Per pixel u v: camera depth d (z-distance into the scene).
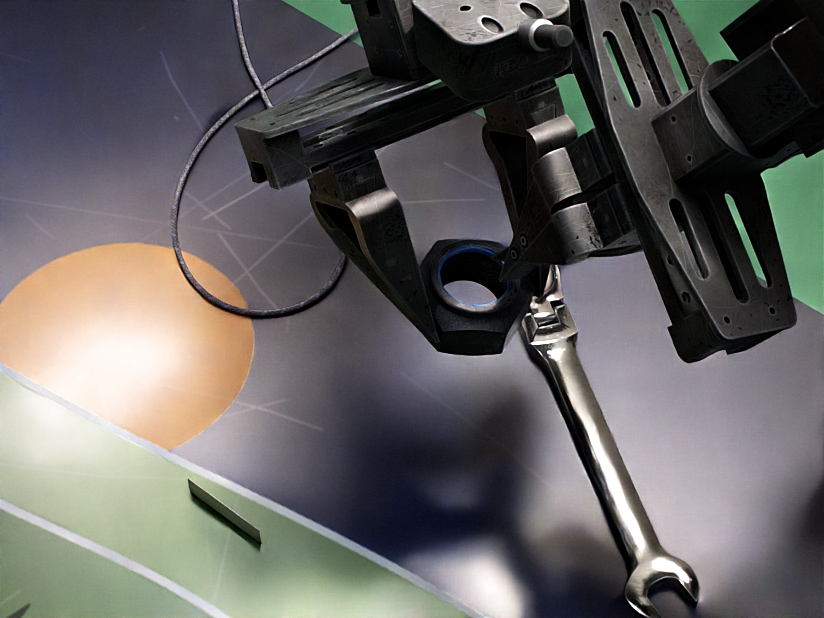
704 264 0.711
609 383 0.920
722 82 0.688
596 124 0.737
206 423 0.911
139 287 0.962
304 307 0.952
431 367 0.928
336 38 1.068
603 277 0.960
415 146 1.017
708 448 0.896
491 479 0.888
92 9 1.086
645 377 0.922
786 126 0.681
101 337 0.944
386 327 0.944
